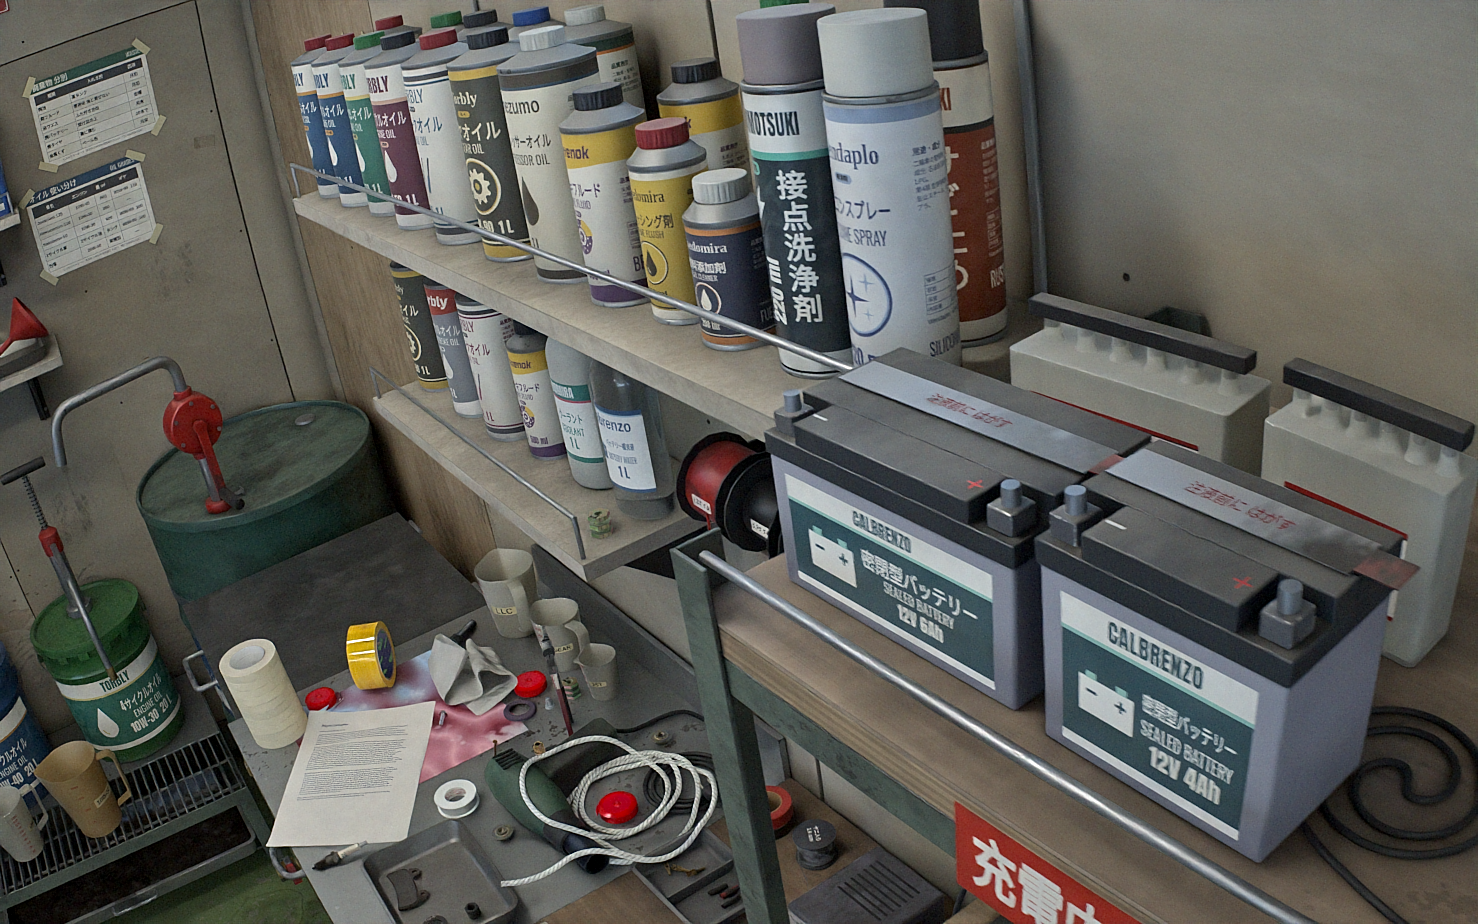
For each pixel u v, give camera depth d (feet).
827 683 1.664
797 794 4.875
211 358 8.857
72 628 8.014
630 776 5.106
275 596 7.109
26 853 7.335
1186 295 2.432
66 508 8.420
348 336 8.497
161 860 8.131
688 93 3.097
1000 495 1.500
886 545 1.644
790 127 2.321
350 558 7.422
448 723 5.575
